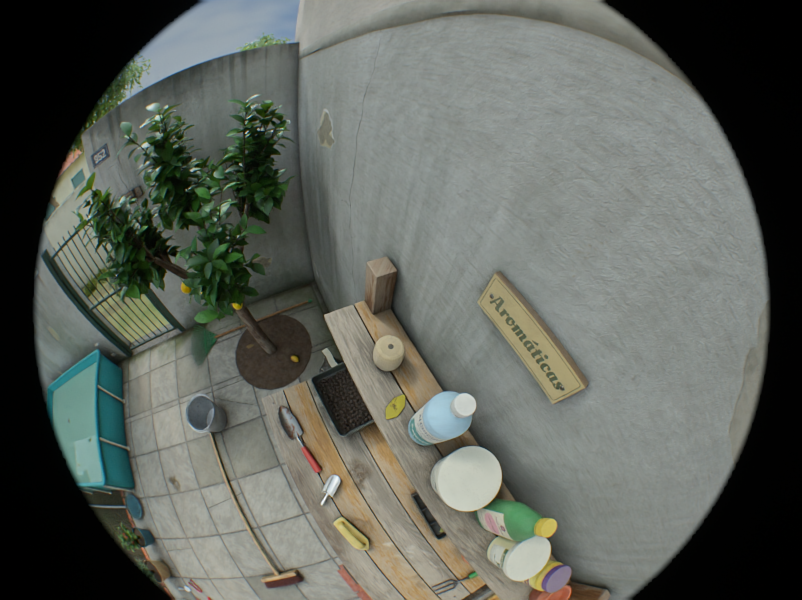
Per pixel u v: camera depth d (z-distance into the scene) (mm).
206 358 1651
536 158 204
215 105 707
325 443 804
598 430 225
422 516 675
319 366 1837
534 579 226
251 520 1011
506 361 369
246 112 477
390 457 812
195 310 1681
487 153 258
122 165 504
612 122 110
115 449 699
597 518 214
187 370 1537
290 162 1304
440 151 327
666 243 114
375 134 462
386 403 547
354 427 817
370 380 575
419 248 487
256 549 870
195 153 851
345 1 255
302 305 2146
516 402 372
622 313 178
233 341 1805
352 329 651
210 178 614
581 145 152
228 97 719
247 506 1071
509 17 104
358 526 627
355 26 298
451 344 505
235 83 673
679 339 118
